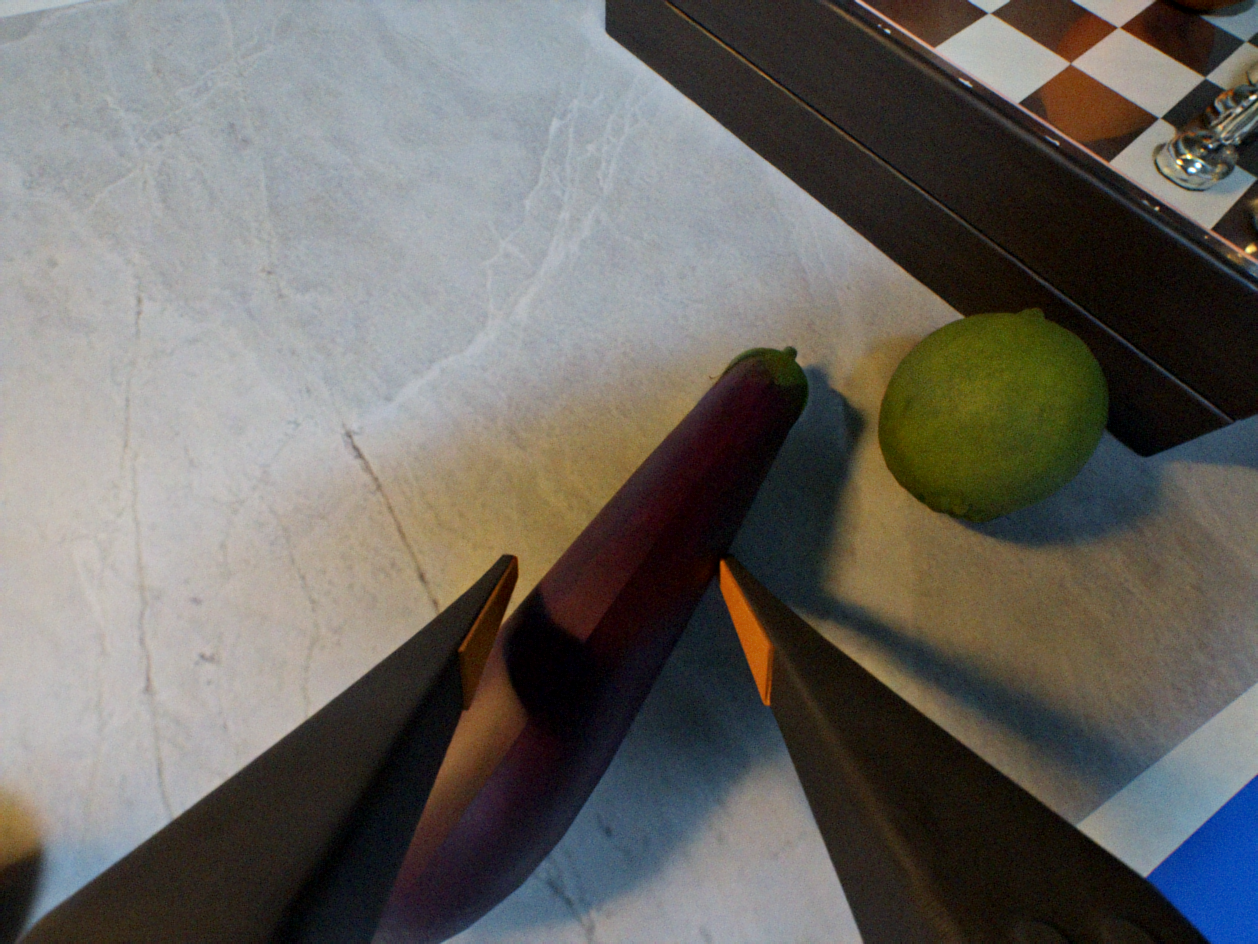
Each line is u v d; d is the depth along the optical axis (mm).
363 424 195
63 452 184
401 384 202
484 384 204
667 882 150
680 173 253
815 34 204
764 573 184
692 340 218
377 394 200
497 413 200
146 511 179
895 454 174
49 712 156
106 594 168
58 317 204
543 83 270
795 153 243
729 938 146
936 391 158
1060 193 176
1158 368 186
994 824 60
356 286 217
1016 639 181
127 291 210
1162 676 179
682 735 164
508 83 268
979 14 203
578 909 146
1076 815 162
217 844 57
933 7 203
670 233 238
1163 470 209
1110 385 201
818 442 204
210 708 159
